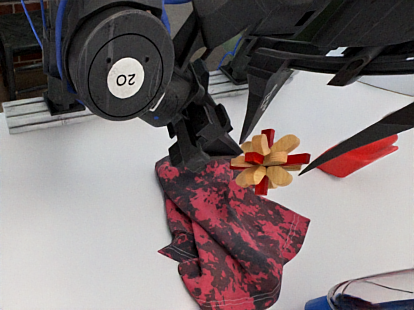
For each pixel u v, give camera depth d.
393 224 0.479
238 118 0.619
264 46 0.316
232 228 0.431
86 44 0.168
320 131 0.598
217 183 0.449
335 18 0.223
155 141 0.570
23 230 0.451
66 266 0.420
